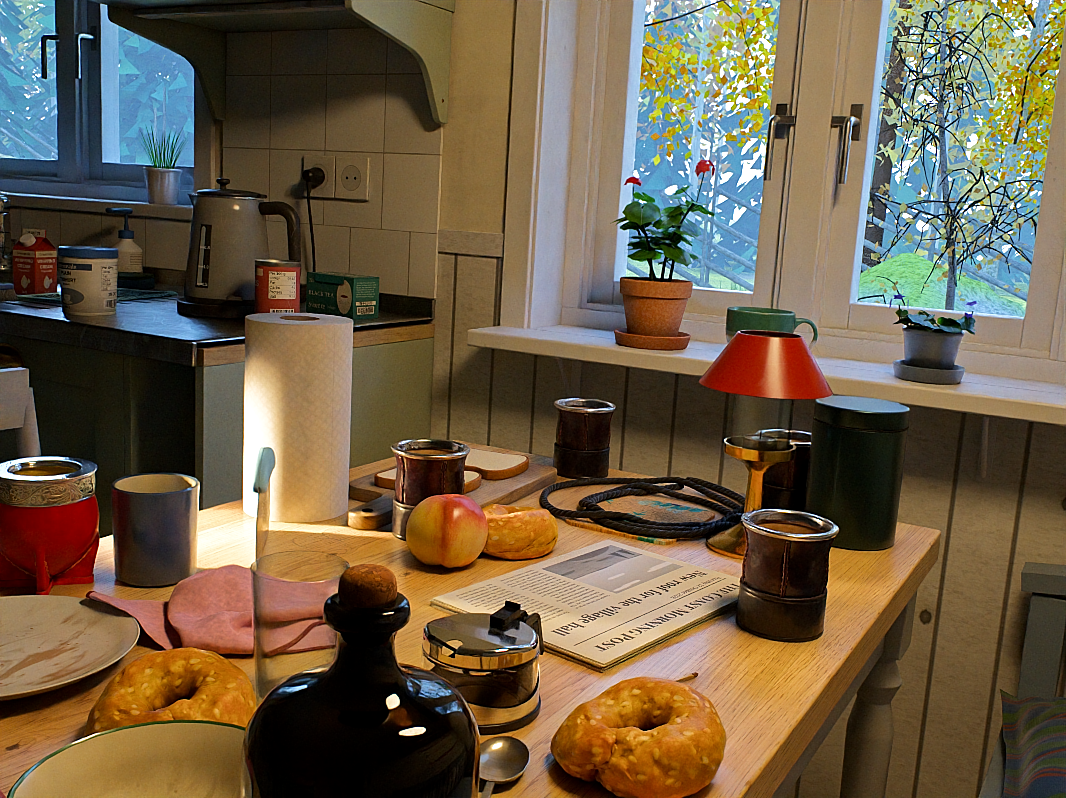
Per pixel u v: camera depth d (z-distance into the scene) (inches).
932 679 68.33
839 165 73.04
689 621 39.17
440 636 31.08
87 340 67.28
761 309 71.84
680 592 42.13
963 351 69.42
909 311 71.97
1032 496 64.07
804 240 73.59
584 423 59.57
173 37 85.44
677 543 49.42
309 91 86.63
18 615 35.85
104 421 69.83
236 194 74.44
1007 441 64.38
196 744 25.45
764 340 46.35
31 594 38.84
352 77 84.35
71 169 109.44
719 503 56.78
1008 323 69.05
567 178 81.42
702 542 49.80
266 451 44.08
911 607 53.56
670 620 39.16
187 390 72.31
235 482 67.23
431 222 82.38
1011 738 55.42
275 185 89.63
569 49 78.99
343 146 85.63
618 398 76.82
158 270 97.52
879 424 48.83
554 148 79.08
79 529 38.65
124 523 39.68
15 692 30.52
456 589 41.87
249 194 75.03
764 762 29.97
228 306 74.45
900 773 70.10
